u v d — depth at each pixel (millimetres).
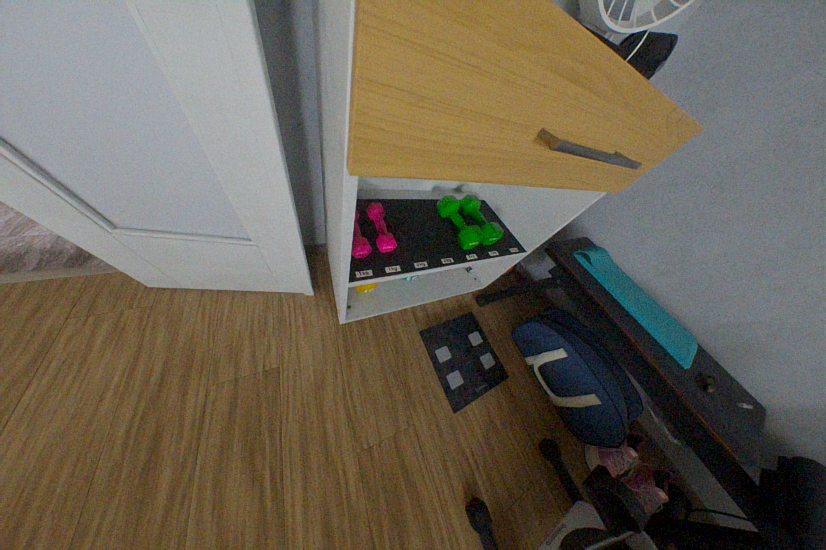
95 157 309
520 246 706
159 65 225
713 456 465
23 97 241
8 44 205
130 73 236
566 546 447
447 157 217
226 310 658
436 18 122
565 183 346
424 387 681
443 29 127
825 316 435
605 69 187
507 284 1104
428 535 473
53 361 475
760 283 504
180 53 217
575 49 163
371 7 109
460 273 923
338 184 263
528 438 665
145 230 444
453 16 123
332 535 436
